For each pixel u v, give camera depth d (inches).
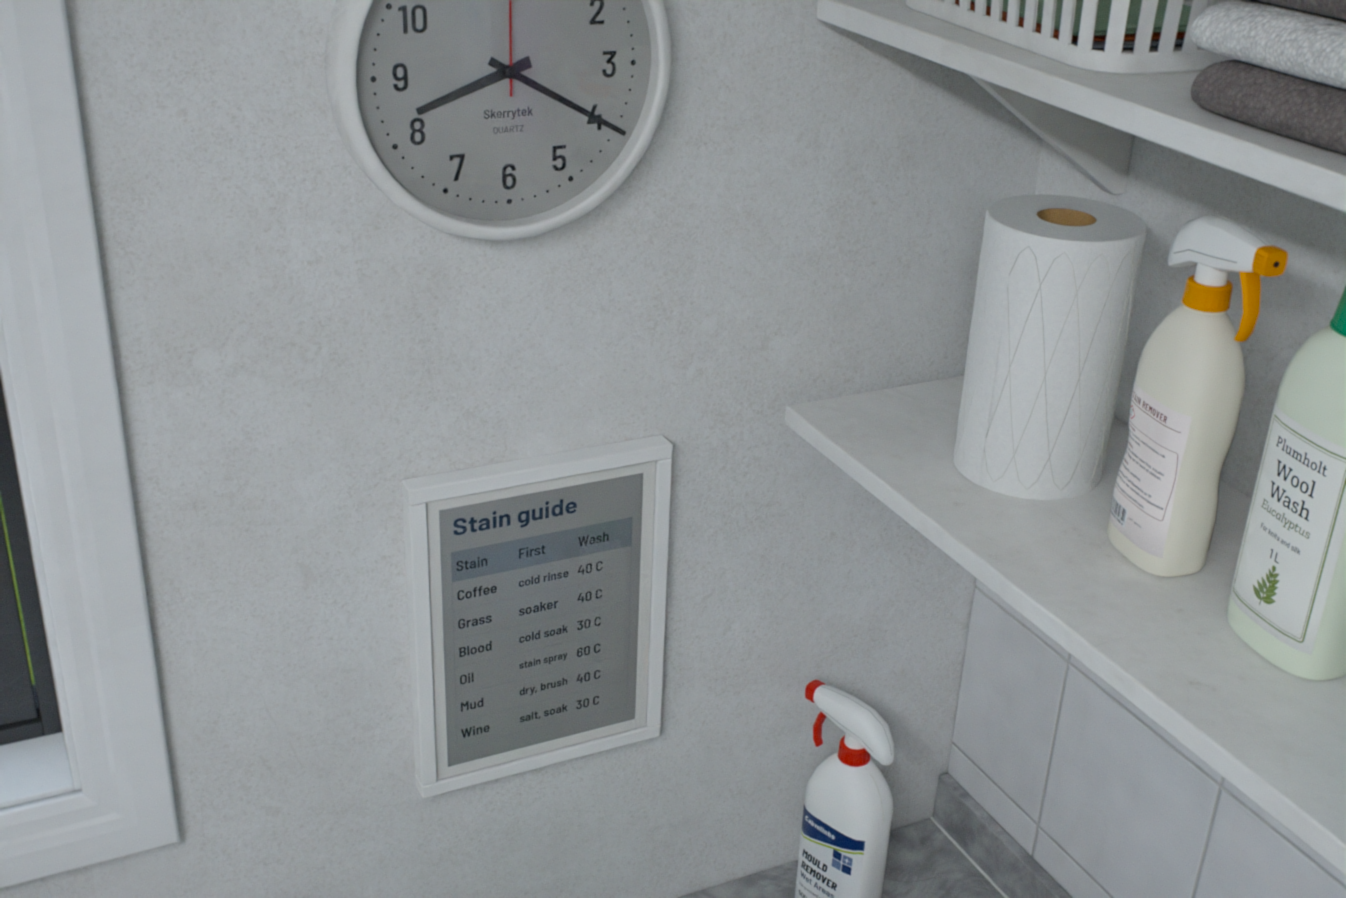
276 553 46.99
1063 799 58.55
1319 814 33.66
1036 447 45.79
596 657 53.53
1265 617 38.79
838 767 56.61
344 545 47.93
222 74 40.28
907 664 61.82
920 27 42.01
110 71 39.03
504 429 48.73
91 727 46.14
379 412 46.51
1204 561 42.79
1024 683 59.58
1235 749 35.66
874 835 56.67
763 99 47.81
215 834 50.40
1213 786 50.91
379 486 47.59
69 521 43.06
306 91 41.44
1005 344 44.99
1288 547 37.69
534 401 48.78
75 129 38.58
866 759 56.37
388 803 53.05
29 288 39.90
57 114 38.24
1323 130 31.02
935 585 60.59
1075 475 46.41
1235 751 35.59
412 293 45.33
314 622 48.64
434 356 46.53
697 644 56.30
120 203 40.52
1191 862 52.53
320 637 48.97
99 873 49.05
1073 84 36.48
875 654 60.74
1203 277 39.88
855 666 60.52
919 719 63.58
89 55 38.65
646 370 50.17
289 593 47.79
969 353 46.75
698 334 50.48
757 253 50.16
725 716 58.51
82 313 40.60
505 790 55.17
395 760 52.39
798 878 59.74
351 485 47.14
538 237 46.39
